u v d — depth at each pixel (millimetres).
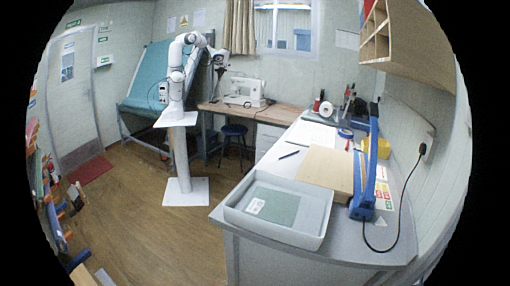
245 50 1970
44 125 1160
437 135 354
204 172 2183
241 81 1903
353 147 922
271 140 1765
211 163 2367
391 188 611
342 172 623
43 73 879
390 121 978
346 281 466
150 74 2313
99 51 1821
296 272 549
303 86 1962
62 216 795
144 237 1242
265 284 679
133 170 2076
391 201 537
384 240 388
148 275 924
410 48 267
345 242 416
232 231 494
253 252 599
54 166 1421
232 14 1856
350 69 1650
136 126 2959
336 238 434
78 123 1843
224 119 2586
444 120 303
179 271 1029
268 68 2060
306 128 1139
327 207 546
